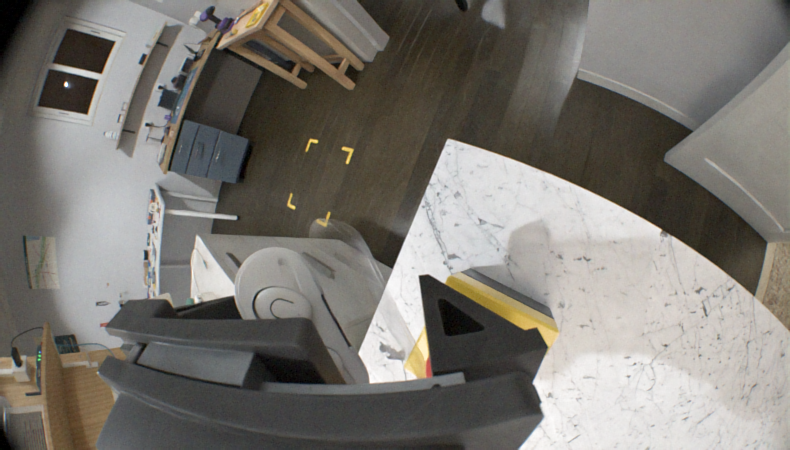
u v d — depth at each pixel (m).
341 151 1.416
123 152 1.121
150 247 1.423
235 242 0.757
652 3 0.281
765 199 0.286
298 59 1.428
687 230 0.656
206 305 0.073
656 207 0.733
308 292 0.096
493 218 0.178
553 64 0.912
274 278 0.089
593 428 0.132
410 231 0.206
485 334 0.067
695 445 0.075
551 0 0.871
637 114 0.749
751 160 0.272
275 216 1.670
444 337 0.068
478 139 1.079
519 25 0.968
